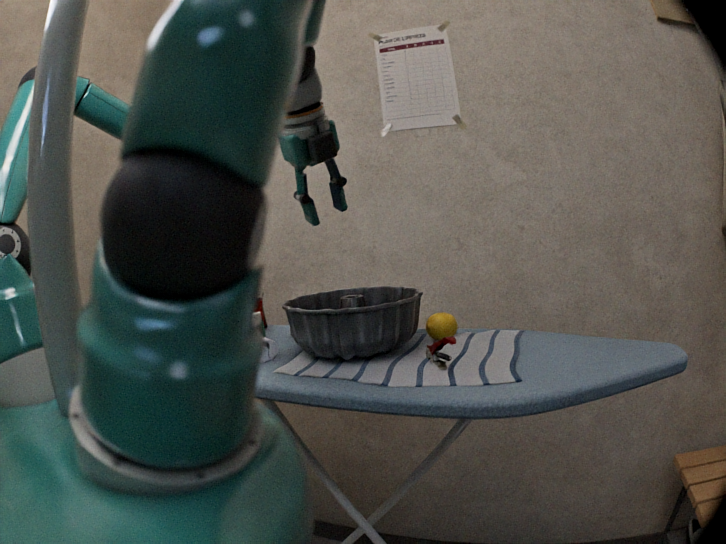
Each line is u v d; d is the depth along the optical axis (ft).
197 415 0.716
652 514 2.644
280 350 2.659
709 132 2.076
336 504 4.206
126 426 0.677
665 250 2.493
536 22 2.634
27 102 1.458
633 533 2.746
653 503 2.645
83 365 0.690
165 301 0.697
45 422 0.986
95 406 0.689
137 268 0.654
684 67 2.055
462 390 1.745
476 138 3.077
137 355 0.662
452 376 1.923
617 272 2.727
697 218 2.295
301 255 3.903
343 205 2.026
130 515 0.615
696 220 2.302
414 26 3.098
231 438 0.807
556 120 2.760
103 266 0.705
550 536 3.189
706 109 2.039
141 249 0.635
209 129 0.619
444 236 3.323
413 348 2.448
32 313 1.237
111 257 0.678
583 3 2.382
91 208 3.856
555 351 2.047
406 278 3.514
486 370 1.932
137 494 0.686
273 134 0.718
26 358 1.133
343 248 3.715
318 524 4.324
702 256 2.313
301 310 2.219
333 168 1.902
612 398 2.842
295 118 1.630
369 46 3.303
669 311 2.529
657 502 2.622
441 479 3.633
